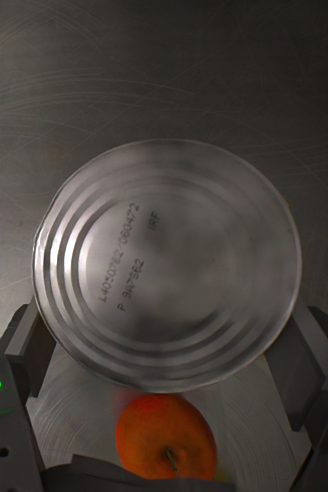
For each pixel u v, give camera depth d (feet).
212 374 0.261
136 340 0.287
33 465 0.182
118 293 0.288
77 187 0.292
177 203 0.256
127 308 0.286
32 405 0.760
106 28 0.803
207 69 0.697
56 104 0.831
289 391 0.227
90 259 0.295
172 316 0.269
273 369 0.262
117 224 0.281
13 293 0.814
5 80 0.899
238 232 0.239
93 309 0.301
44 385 0.755
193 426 0.490
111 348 0.299
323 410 0.184
